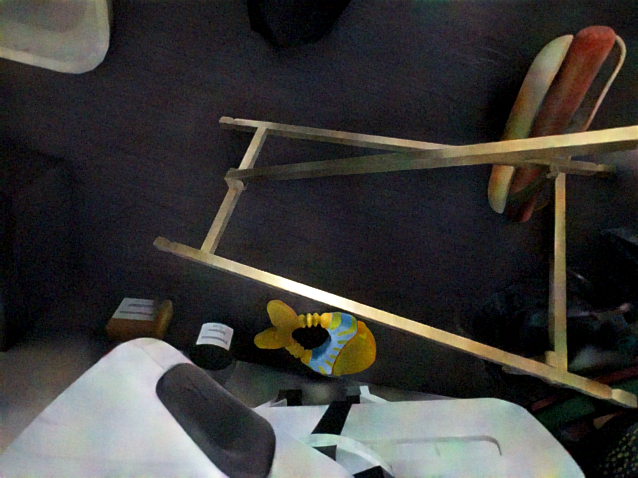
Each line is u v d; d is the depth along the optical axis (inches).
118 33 8.87
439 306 14.47
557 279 7.86
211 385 3.36
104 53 8.32
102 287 13.66
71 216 11.84
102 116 10.00
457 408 6.86
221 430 2.96
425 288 13.89
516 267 13.35
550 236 8.52
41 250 10.72
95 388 2.77
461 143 10.59
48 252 11.15
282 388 16.53
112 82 9.50
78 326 14.89
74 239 12.37
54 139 10.36
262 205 11.70
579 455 7.02
